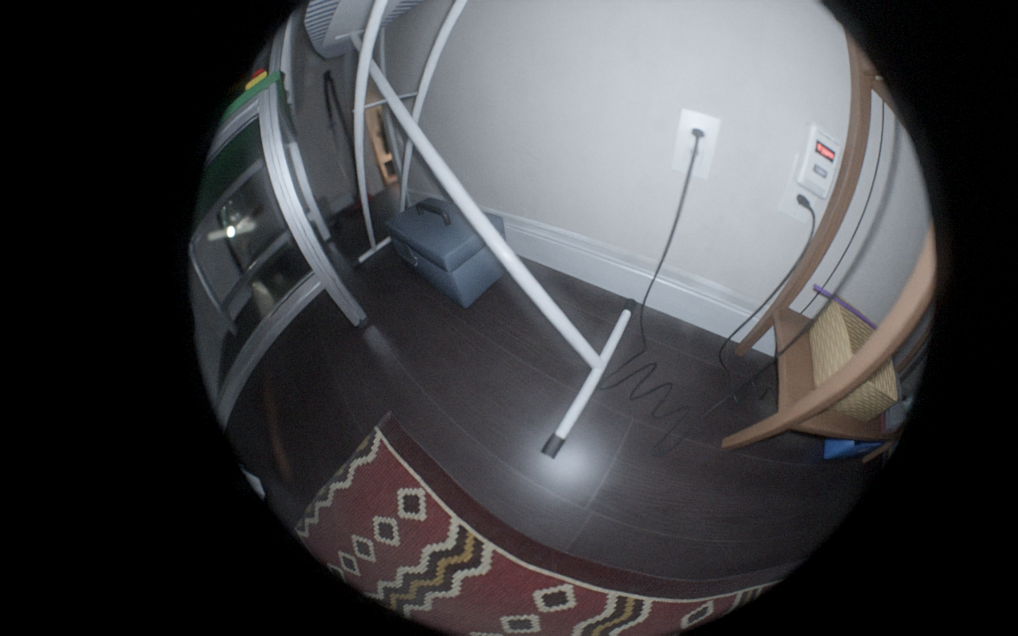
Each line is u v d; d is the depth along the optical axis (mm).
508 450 315
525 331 510
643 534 187
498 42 326
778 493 154
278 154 145
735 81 197
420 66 442
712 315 467
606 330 512
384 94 263
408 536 139
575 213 533
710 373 411
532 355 464
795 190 231
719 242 381
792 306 336
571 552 172
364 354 422
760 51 132
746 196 302
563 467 296
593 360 411
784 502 127
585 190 481
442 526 178
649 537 180
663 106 294
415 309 546
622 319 506
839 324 168
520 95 403
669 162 351
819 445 182
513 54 338
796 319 290
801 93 131
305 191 630
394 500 189
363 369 391
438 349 462
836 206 158
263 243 1101
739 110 225
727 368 406
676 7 153
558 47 297
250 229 823
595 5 207
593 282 620
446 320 525
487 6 257
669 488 248
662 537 174
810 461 166
